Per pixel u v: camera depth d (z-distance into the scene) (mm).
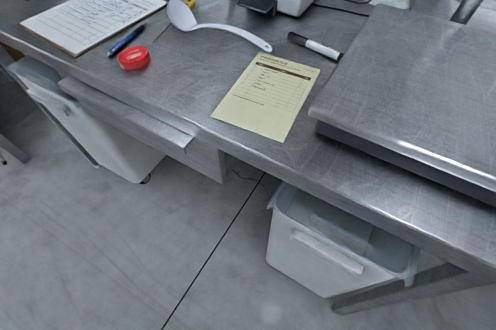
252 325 1060
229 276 1161
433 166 335
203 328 1052
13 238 1245
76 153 1520
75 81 580
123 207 1338
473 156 322
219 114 458
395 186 384
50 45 568
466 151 326
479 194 346
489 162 317
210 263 1191
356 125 350
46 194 1374
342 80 398
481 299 1120
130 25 609
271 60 545
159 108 476
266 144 424
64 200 1356
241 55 555
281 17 642
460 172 320
